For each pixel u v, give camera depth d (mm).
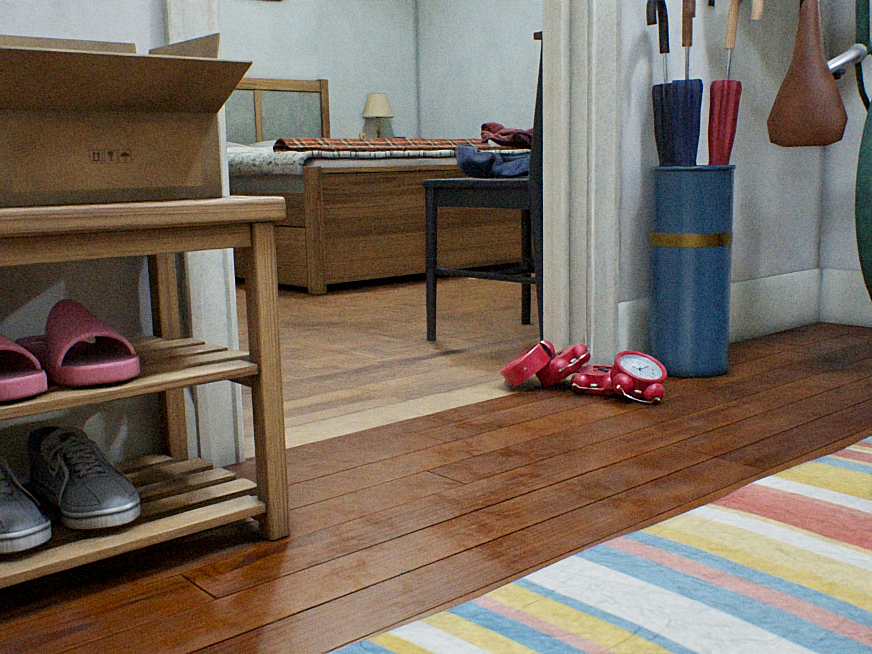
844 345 2529
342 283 4110
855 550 1204
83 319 1198
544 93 2198
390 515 1377
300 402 2049
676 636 997
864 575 1132
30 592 1152
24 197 1081
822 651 961
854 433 1732
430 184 2631
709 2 2376
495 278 2512
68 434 1298
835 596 1079
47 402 1075
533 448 1683
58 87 1052
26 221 1022
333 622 1058
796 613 1042
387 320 3105
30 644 1025
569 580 1126
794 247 2790
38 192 1091
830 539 1239
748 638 990
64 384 1131
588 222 2178
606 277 2224
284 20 5882
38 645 1022
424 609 1084
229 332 1600
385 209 3938
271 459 1274
